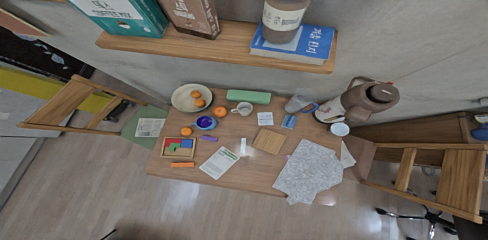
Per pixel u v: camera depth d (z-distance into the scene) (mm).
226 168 649
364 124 1154
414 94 573
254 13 323
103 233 1210
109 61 685
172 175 650
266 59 314
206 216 1232
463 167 546
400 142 877
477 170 512
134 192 1296
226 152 664
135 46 330
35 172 1360
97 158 1387
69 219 1244
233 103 745
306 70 316
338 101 512
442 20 279
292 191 608
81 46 583
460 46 330
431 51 355
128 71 774
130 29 316
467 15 264
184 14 278
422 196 1246
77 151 1410
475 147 542
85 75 1600
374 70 461
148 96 1566
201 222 1220
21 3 397
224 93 762
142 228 1215
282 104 739
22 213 1263
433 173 1291
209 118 714
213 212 1240
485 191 1248
